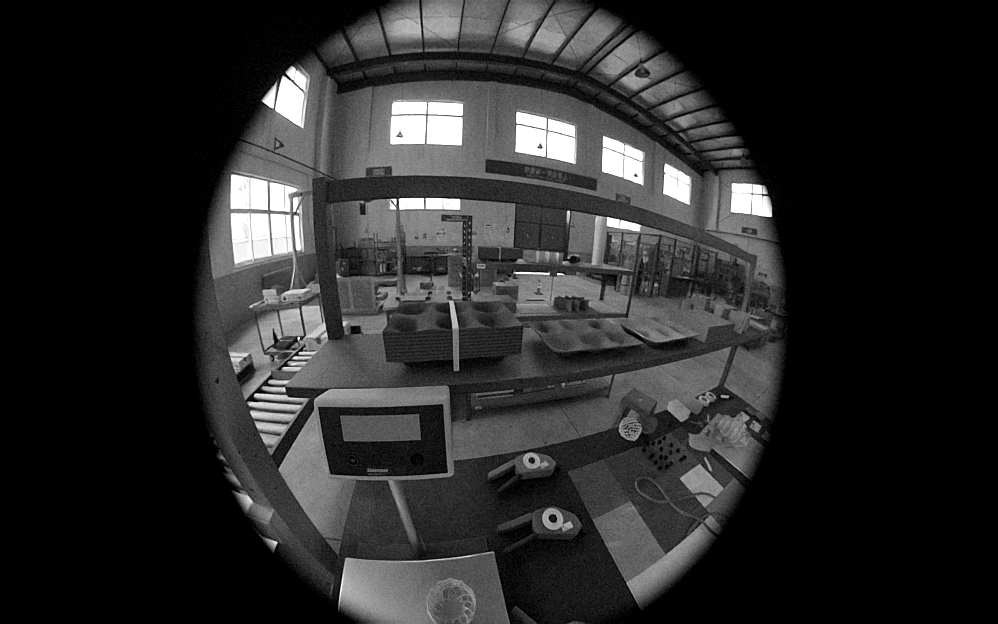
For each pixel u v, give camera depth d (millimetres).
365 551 432
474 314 518
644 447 828
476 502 666
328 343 535
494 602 341
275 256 5283
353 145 8177
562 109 9462
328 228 483
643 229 12448
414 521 407
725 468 631
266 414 941
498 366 489
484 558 439
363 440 307
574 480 739
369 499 622
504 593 411
